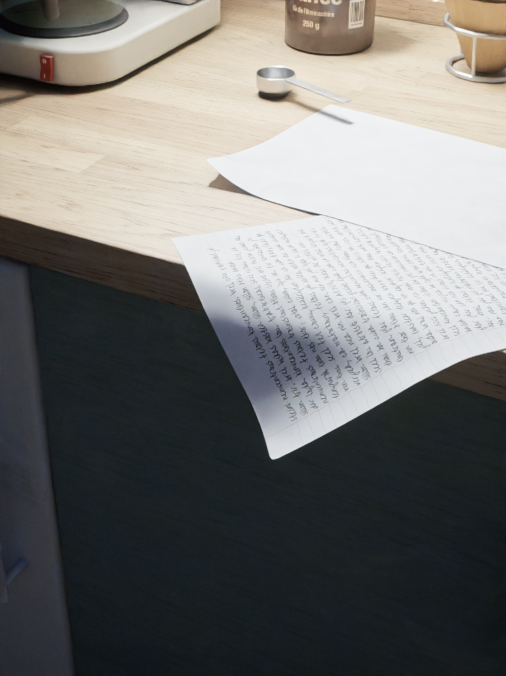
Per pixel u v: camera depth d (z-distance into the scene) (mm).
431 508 864
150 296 859
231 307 802
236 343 796
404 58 1211
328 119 1063
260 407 785
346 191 930
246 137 1027
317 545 942
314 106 1092
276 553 970
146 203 913
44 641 1212
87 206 907
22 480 1090
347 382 762
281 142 1016
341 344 770
